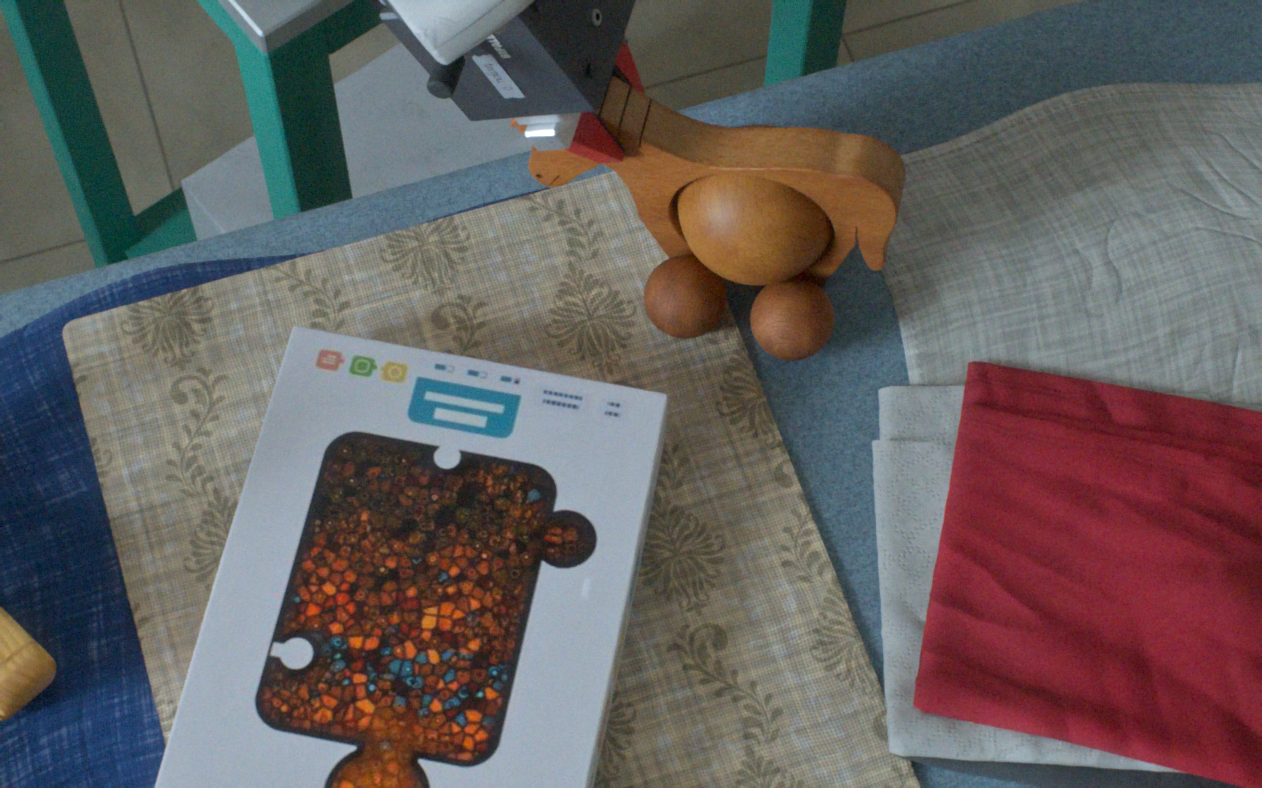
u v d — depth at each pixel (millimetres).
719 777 909
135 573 944
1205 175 1037
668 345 993
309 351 953
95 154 1661
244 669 892
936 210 1027
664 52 2129
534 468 931
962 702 904
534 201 1024
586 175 1034
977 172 1036
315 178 1169
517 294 1003
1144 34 1071
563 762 877
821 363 993
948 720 906
